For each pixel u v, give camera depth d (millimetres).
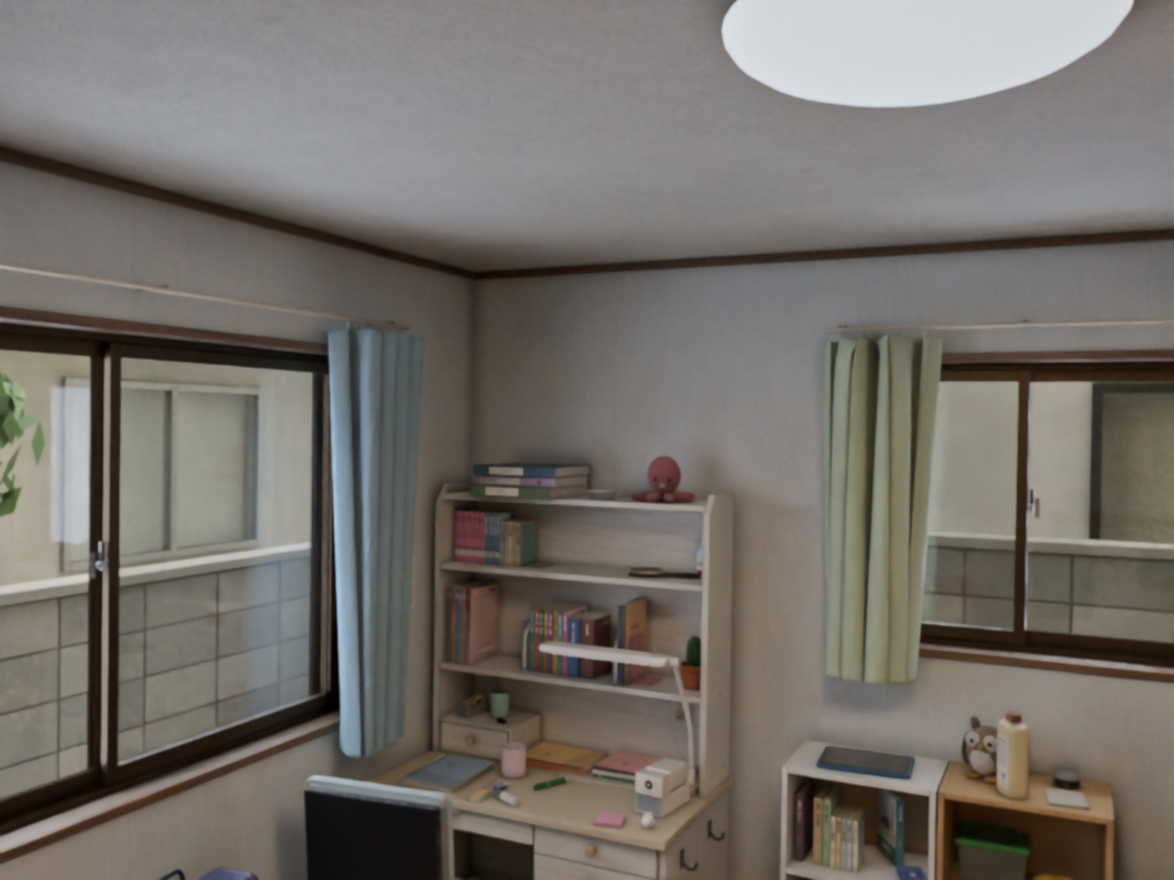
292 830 2925
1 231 2107
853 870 2909
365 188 2423
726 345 3324
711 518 3093
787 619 3241
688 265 3366
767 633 3269
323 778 2740
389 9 1373
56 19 1423
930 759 3019
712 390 3345
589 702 3498
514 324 3666
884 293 3106
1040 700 2924
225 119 1884
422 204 2591
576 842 2904
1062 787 2791
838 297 3166
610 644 3463
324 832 2710
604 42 1480
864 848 3077
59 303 2229
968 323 3003
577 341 3558
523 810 2974
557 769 3325
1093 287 2860
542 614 3389
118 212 2361
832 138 1952
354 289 3130
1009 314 2954
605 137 1967
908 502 2948
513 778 3242
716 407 3340
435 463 3541
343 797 2681
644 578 3226
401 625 3155
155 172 2295
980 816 2969
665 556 3375
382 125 1908
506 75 1625
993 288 2972
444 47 1508
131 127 1944
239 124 1915
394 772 3282
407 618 3170
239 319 2706
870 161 2115
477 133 1952
